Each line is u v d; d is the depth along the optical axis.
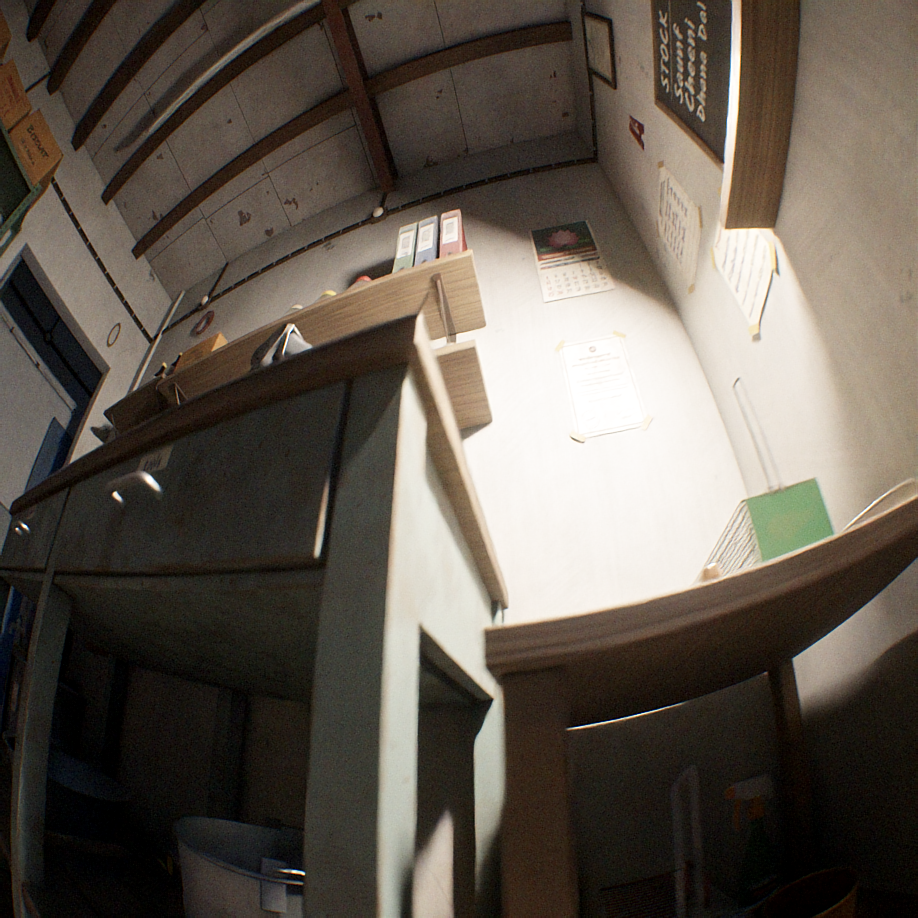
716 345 0.884
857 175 0.278
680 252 1.003
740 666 0.410
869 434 0.355
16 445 1.793
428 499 0.433
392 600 0.263
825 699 0.446
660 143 0.950
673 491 0.866
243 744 0.837
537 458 1.015
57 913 0.168
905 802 0.177
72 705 0.801
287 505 0.318
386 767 0.211
